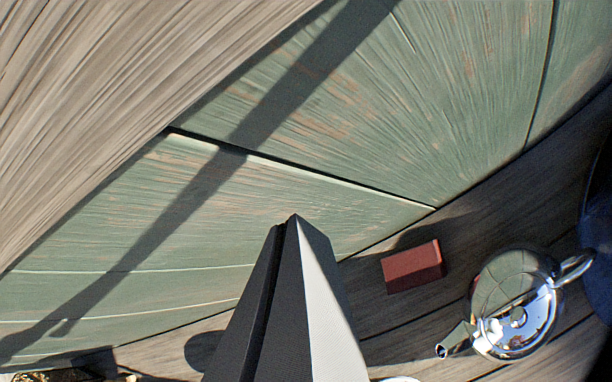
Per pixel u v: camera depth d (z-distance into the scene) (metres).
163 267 0.256
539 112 0.250
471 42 0.120
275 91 0.114
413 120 0.167
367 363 0.480
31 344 0.496
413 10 0.096
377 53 0.111
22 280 0.204
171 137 0.120
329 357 0.063
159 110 0.066
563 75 0.192
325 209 0.250
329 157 0.173
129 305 0.359
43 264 0.187
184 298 0.407
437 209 0.484
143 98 0.062
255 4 0.051
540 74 0.174
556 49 0.149
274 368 0.065
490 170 0.389
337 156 0.175
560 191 0.342
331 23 0.094
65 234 0.160
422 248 0.422
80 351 0.769
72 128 0.063
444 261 0.434
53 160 0.069
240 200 0.184
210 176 0.151
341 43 0.102
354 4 0.089
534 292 0.259
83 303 0.299
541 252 0.285
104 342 0.683
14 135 0.059
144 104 0.063
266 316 0.083
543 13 0.113
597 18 0.130
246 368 0.073
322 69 0.111
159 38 0.052
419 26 0.104
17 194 0.075
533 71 0.165
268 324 0.077
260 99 0.116
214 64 0.060
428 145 0.209
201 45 0.055
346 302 0.083
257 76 0.106
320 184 0.201
